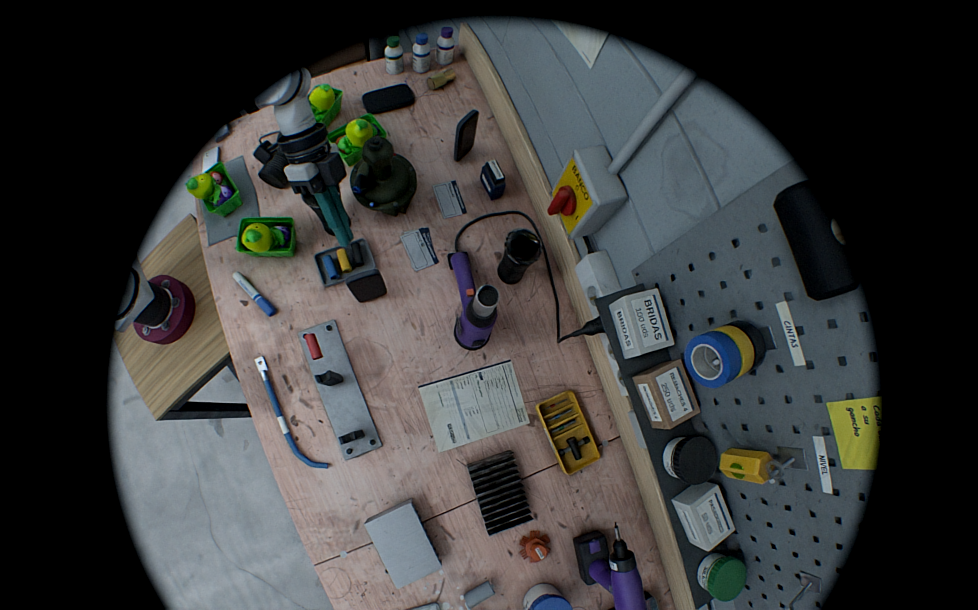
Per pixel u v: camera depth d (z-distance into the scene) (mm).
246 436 1449
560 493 750
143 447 1355
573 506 755
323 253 669
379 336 693
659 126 385
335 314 679
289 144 380
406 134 710
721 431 476
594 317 649
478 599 683
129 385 1345
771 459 378
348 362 676
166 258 734
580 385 764
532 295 750
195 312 749
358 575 674
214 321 758
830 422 309
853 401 269
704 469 472
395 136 706
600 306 496
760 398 409
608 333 497
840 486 313
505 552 727
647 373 470
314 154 403
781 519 412
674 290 467
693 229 394
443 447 709
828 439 317
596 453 752
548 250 759
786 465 362
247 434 1450
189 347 746
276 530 1460
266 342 654
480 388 725
